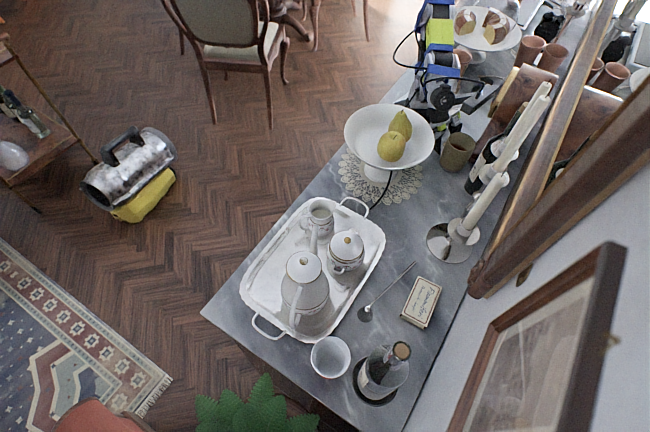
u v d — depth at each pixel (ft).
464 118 4.109
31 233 6.587
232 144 7.880
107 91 8.689
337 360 2.663
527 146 3.901
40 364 5.397
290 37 10.078
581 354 0.830
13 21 10.140
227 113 8.393
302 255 2.430
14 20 10.167
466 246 3.159
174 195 7.119
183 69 9.207
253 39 6.406
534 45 4.452
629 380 0.721
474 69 4.597
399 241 3.234
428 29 3.274
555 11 5.400
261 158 7.689
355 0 11.224
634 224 1.023
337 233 2.962
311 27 10.369
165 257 6.402
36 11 10.437
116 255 6.398
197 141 7.901
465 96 3.139
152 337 5.666
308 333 2.749
